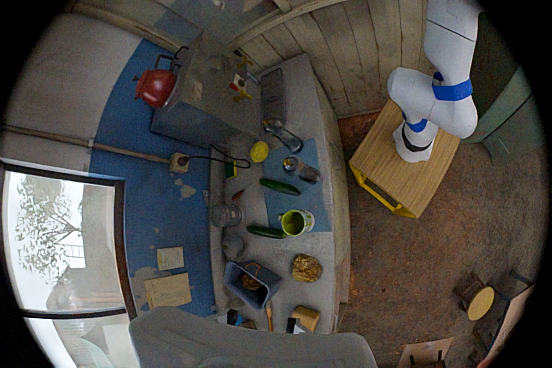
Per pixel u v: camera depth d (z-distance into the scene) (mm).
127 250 438
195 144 715
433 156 461
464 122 174
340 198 858
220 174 862
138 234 489
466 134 186
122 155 457
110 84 371
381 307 1012
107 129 396
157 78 379
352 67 769
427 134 325
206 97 485
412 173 513
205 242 754
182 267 624
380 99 1029
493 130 379
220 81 542
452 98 166
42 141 162
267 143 746
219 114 534
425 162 482
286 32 573
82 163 318
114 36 304
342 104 1170
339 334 108
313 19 485
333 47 643
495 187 524
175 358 56
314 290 558
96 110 343
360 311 1104
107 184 456
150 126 557
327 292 530
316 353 85
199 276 688
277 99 724
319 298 542
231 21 1031
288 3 414
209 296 707
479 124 412
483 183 617
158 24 483
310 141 633
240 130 629
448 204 830
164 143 617
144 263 485
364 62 708
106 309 340
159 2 413
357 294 1154
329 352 84
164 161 598
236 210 751
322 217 579
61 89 184
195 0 653
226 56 573
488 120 336
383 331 936
